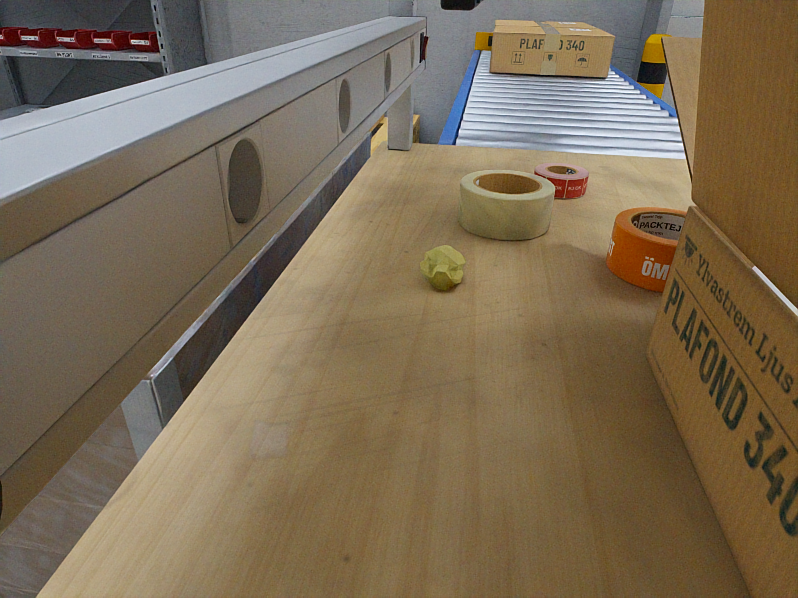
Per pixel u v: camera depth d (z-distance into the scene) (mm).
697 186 352
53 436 145
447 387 395
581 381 404
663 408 379
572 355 432
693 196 362
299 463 330
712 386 315
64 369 148
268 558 275
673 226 575
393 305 494
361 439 348
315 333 452
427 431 355
